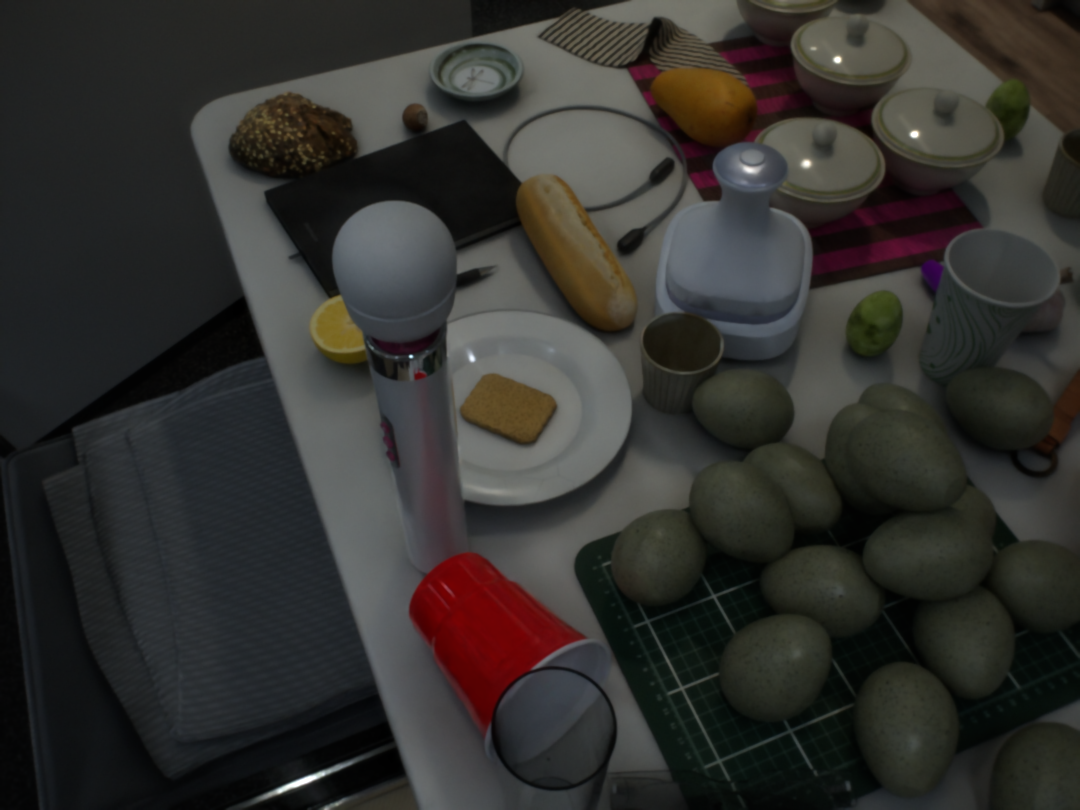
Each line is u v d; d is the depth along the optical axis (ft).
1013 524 2.381
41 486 3.562
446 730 2.082
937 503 1.977
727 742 2.056
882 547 2.020
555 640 1.904
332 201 3.021
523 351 2.673
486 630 1.943
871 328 2.584
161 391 5.743
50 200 4.697
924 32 3.636
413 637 2.208
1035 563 2.068
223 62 5.047
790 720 2.084
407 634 2.213
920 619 2.091
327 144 3.140
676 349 2.609
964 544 1.979
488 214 2.985
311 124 3.124
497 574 2.087
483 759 2.046
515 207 3.003
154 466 3.476
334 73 3.491
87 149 4.708
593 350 2.637
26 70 4.284
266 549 3.252
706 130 3.097
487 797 2.000
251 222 3.028
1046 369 2.671
